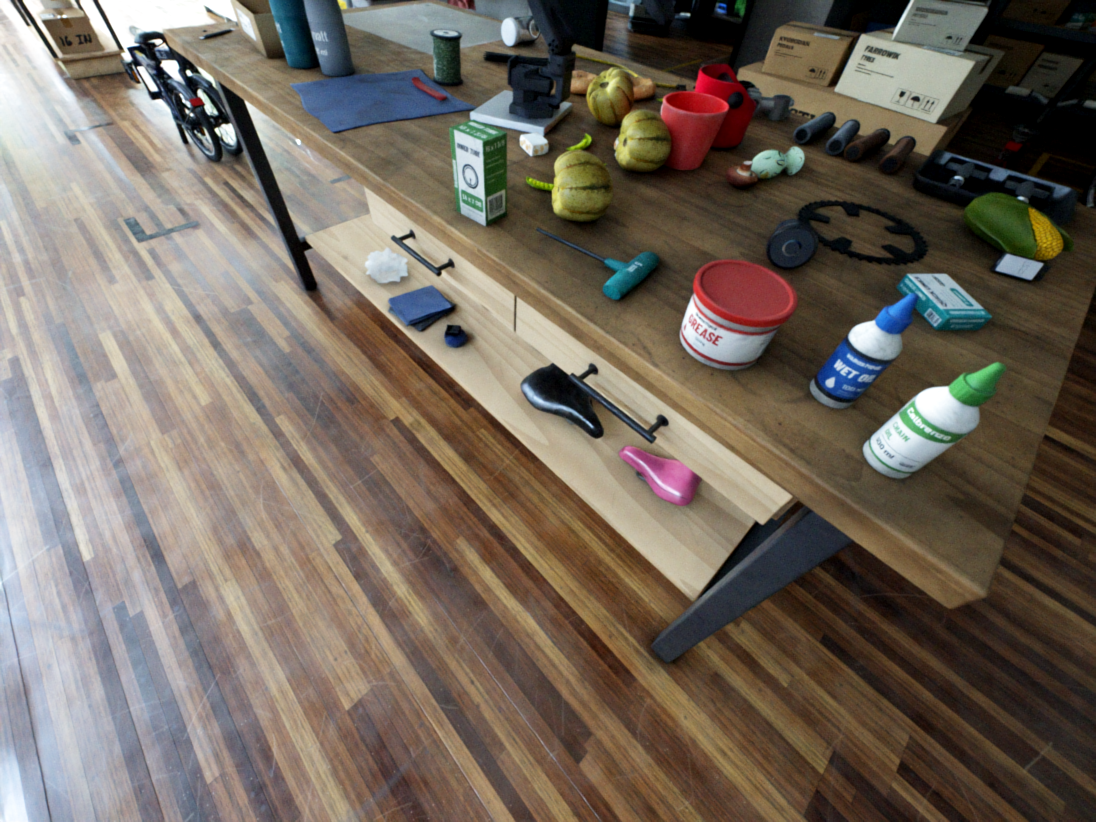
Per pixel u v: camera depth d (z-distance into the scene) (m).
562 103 0.951
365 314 1.792
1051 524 1.330
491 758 0.925
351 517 1.245
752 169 0.767
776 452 0.416
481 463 1.375
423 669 1.020
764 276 0.468
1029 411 0.462
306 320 1.753
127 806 0.855
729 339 0.447
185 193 2.336
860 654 1.082
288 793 0.877
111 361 1.571
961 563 0.354
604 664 1.043
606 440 1.172
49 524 1.194
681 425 0.555
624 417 0.572
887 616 1.141
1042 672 1.075
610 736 0.957
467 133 0.572
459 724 0.959
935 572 0.359
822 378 0.445
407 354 1.659
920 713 1.010
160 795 0.867
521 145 0.823
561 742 0.947
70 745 0.908
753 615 1.128
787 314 0.426
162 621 1.059
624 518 1.033
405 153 0.790
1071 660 1.094
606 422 1.210
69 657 1.004
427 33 1.327
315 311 1.789
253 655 1.023
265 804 0.865
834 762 0.946
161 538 1.184
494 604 1.116
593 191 0.601
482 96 0.997
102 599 1.083
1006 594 1.191
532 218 0.666
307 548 1.184
